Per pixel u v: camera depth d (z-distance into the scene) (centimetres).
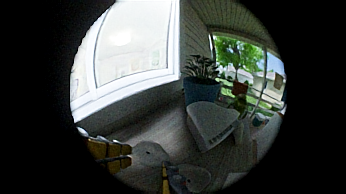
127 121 17.6
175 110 30.7
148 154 5.6
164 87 32.7
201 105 16.0
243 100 15.2
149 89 25.7
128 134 12.6
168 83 34.4
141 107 23.6
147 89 24.8
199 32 52.3
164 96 34.2
